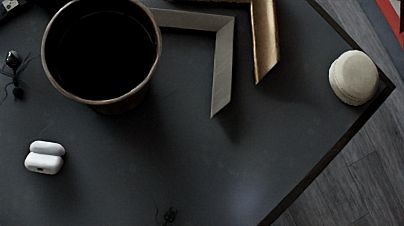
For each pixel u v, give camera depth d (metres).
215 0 0.685
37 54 0.647
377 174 1.568
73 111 0.633
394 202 1.549
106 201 0.608
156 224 0.609
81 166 0.616
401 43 1.590
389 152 1.595
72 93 0.519
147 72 0.647
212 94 0.648
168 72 0.665
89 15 0.546
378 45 1.704
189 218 0.616
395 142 1.609
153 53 0.543
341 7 1.725
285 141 0.660
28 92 0.632
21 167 0.604
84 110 0.636
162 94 0.655
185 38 0.682
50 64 0.502
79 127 0.629
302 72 0.692
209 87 0.667
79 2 0.512
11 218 0.585
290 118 0.670
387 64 1.688
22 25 0.656
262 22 0.684
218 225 0.618
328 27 0.718
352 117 0.684
